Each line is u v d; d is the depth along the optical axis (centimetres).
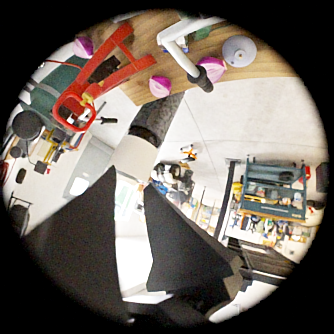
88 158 292.2
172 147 214.1
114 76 21.6
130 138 54.3
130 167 50.7
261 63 16.1
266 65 15.8
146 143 55.4
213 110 104.4
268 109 73.8
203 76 10.9
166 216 6.8
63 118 14.6
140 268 243.0
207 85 13.1
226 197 160.3
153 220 7.4
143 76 32.3
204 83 12.5
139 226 488.0
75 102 18.2
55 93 41.6
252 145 125.4
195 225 6.1
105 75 22.2
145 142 55.2
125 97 125.6
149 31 17.5
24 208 120.4
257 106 77.4
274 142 102.3
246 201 122.7
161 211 7.2
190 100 103.5
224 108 96.5
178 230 6.0
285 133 83.7
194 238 5.2
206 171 266.0
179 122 141.7
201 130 140.9
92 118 18.6
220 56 19.3
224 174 243.5
